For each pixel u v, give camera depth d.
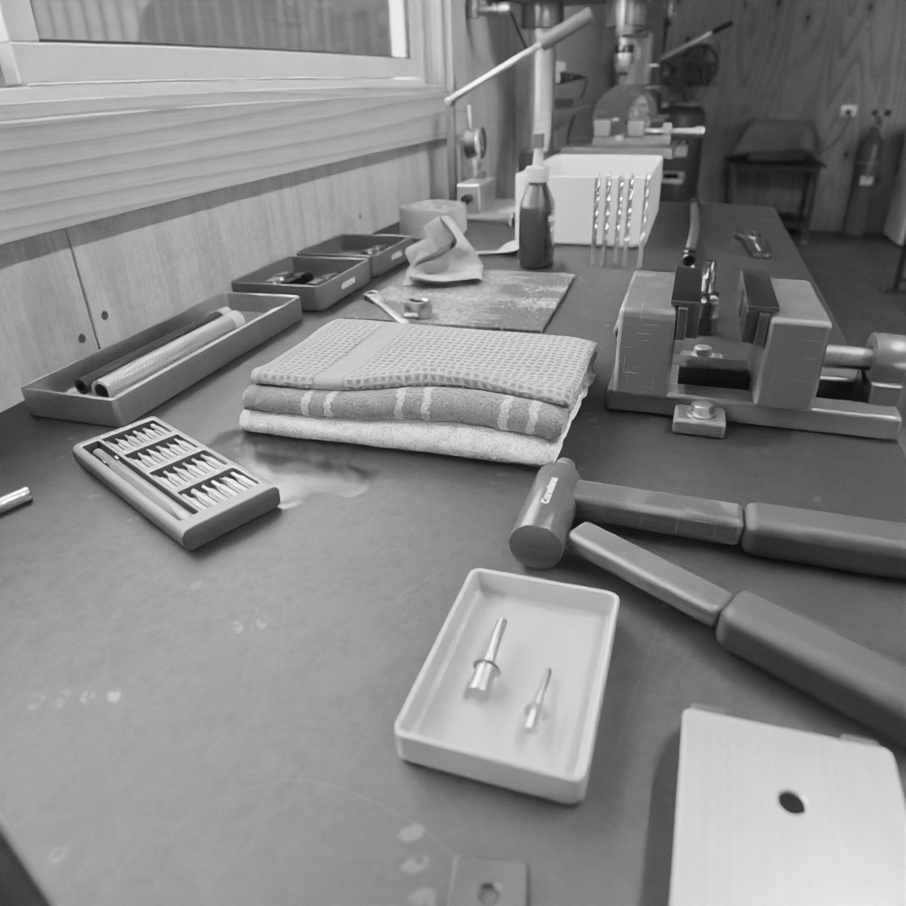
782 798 0.227
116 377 0.540
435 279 0.793
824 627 0.268
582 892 0.203
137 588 0.339
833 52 4.939
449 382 0.442
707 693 0.269
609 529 0.371
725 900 0.182
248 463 0.449
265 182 0.869
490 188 1.285
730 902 0.182
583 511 0.364
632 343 0.464
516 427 0.423
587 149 1.566
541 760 0.243
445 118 1.395
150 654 0.298
